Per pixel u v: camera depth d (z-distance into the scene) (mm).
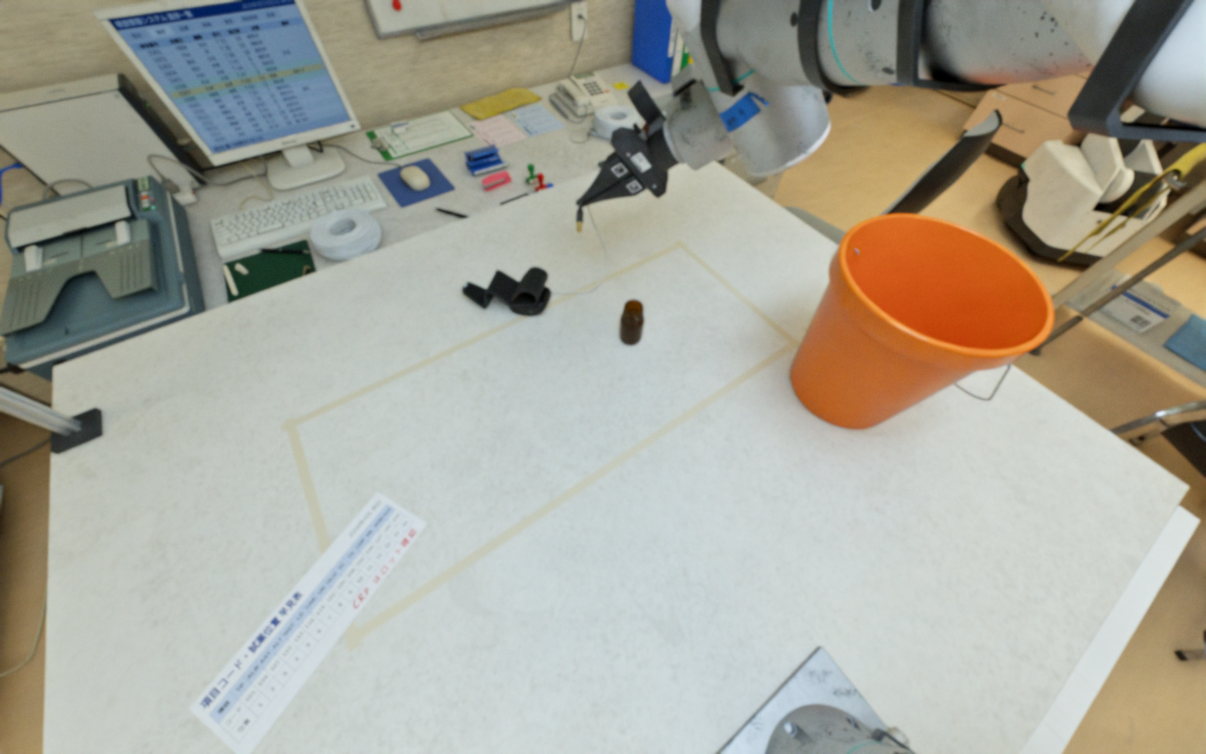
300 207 1209
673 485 659
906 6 212
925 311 685
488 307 856
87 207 1007
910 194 1082
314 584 568
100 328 864
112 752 470
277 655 523
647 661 531
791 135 442
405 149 1425
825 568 598
